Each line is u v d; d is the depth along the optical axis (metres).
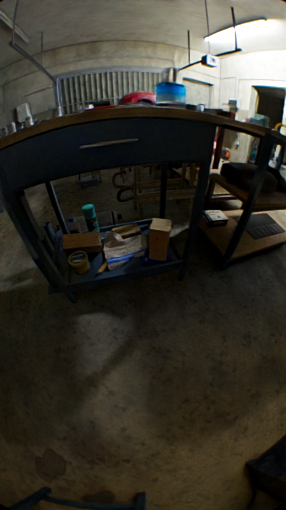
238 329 0.702
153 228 0.706
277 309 0.743
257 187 0.555
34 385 0.497
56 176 0.382
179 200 1.531
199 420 0.412
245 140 2.516
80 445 0.316
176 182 1.396
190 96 2.573
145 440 0.361
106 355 0.651
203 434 0.356
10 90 1.356
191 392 0.515
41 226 1.383
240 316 0.752
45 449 0.253
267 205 0.652
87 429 0.385
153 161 0.428
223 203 1.610
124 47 1.390
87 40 1.049
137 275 0.797
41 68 0.920
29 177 0.342
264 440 0.236
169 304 0.837
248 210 0.646
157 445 0.340
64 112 2.242
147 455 0.301
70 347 0.666
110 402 0.492
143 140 0.363
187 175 1.659
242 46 0.809
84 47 1.206
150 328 0.748
